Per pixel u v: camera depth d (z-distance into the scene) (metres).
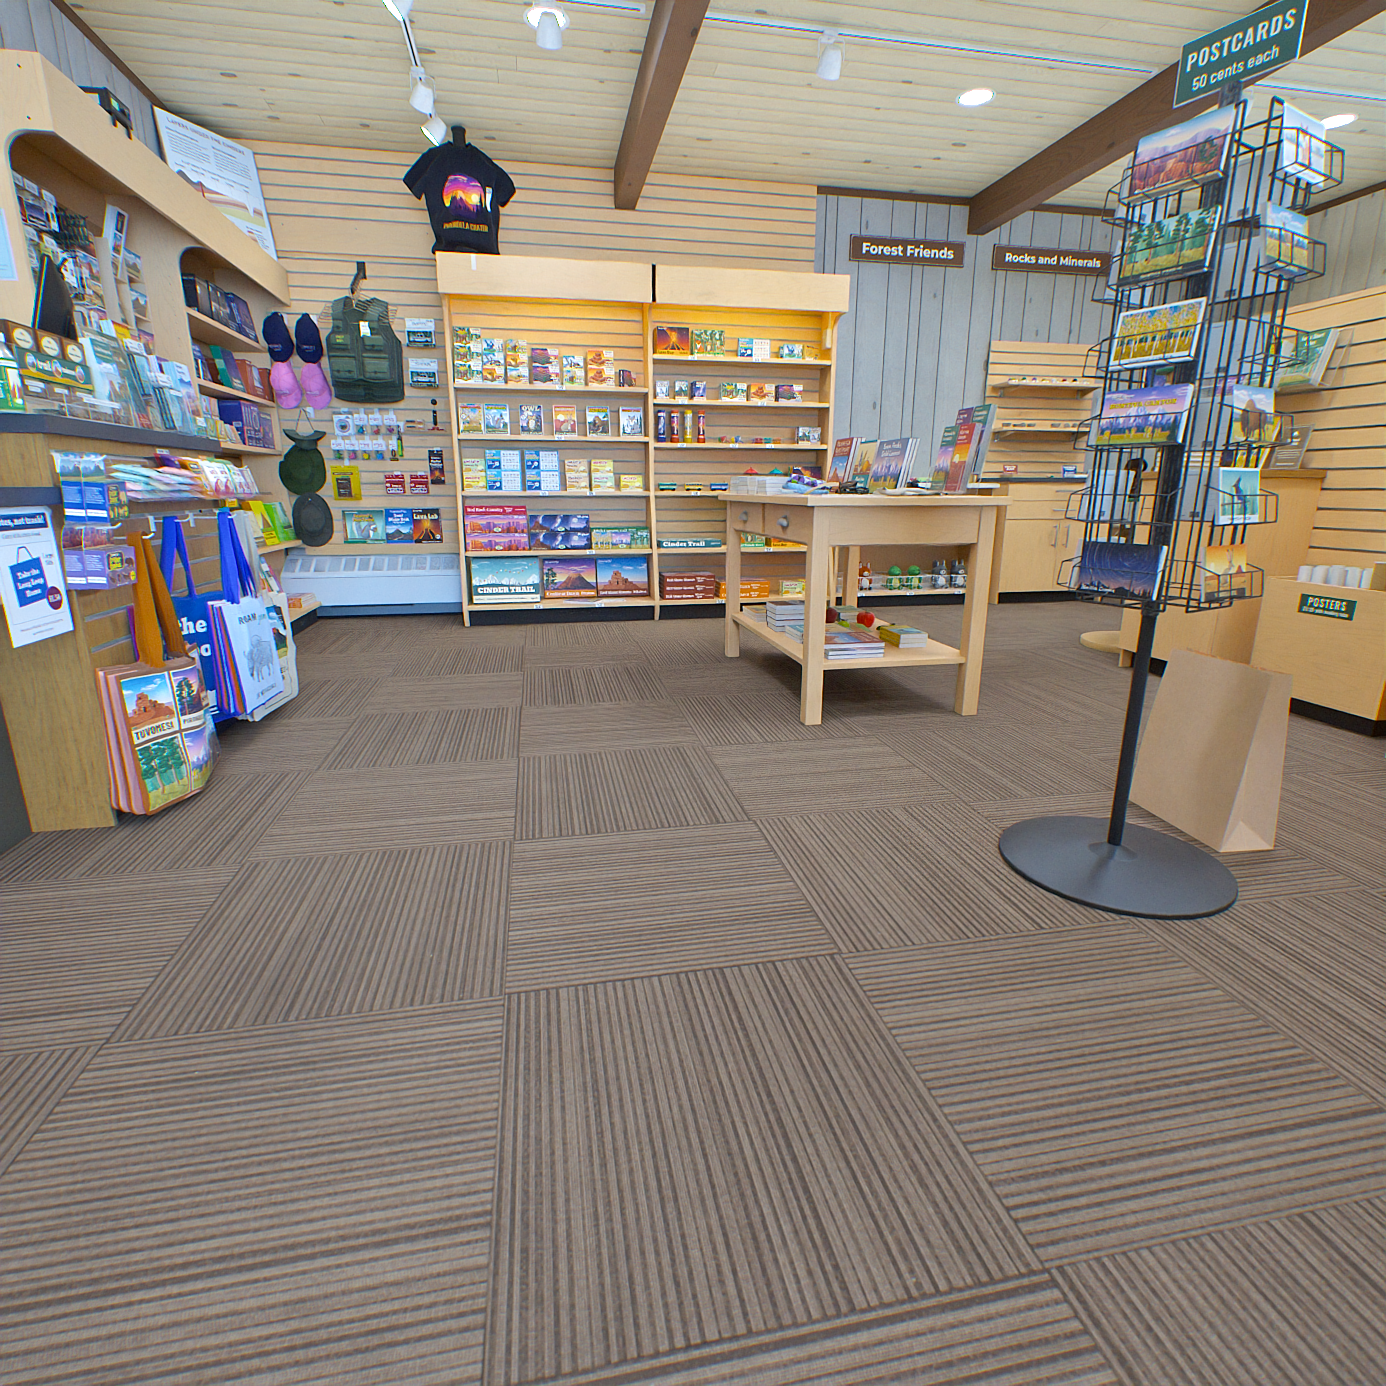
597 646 4.130
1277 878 1.684
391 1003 1.273
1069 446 5.844
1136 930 1.486
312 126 4.226
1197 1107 1.061
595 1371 0.744
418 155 4.558
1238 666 1.818
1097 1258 0.853
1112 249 5.553
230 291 4.502
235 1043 1.181
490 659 3.815
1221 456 3.321
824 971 1.359
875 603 5.500
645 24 3.291
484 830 1.915
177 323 3.504
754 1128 1.026
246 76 3.712
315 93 3.872
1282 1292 0.817
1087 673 3.543
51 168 2.964
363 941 1.447
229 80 3.749
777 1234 0.880
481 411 4.617
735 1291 0.818
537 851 1.805
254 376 4.459
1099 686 3.311
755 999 1.284
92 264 3.097
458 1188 0.937
